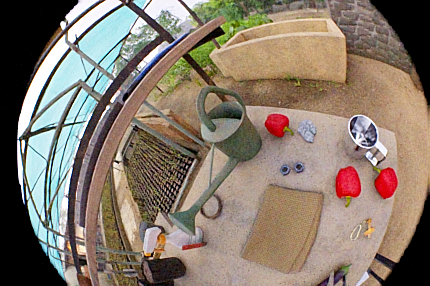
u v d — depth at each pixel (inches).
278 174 14.88
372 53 23.99
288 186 13.56
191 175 68.19
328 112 41.60
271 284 8.38
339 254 6.32
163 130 82.47
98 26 18.20
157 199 80.00
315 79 50.30
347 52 40.48
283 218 11.56
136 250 66.88
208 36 9.83
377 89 26.09
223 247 13.90
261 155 17.27
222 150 15.71
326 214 9.63
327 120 13.66
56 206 55.40
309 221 9.80
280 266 8.79
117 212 108.06
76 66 27.21
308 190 12.02
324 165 12.01
